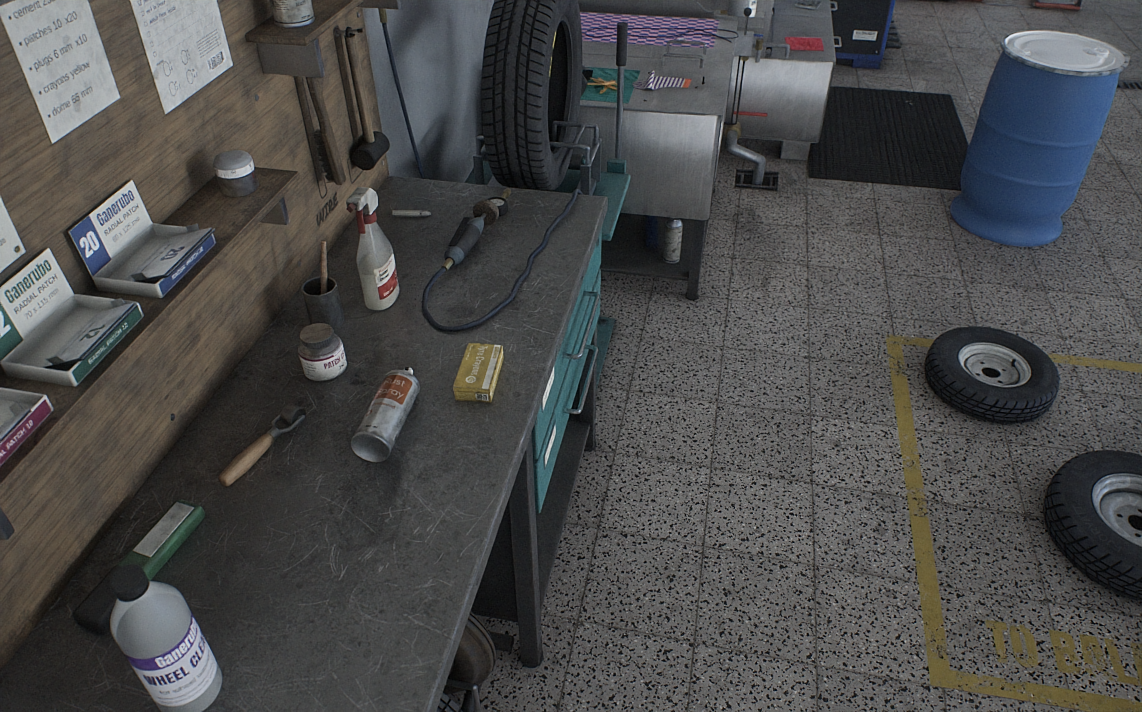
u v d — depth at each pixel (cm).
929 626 214.8
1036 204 339.2
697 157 287.8
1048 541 234.8
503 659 209.2
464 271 186.5
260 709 108.6
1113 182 394.5
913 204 380.0
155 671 99.9
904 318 314.8
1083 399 279.4
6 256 105.5
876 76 495.9
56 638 116.6
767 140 432.7
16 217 106.4
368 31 206.6
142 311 116.4
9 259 106.0
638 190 300.3
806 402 280.0
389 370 160.4
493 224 202.2
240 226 133.7
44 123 108.7
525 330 169.6
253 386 157.4
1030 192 336.6
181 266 122.1
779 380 288.7
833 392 283.6
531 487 169.3
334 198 192.7
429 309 175.6
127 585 94.4
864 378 289.0
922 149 420.3
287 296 177.2
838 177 399.5
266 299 169.2
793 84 391.2
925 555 231.9
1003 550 232.7
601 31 339.2
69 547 123.0
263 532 130.8
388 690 110.5
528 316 173.2
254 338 166.6
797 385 286.6
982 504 245.5
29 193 108.0
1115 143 426.3
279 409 152.4
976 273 337.1
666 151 288.8
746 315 317.6
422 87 245.7
